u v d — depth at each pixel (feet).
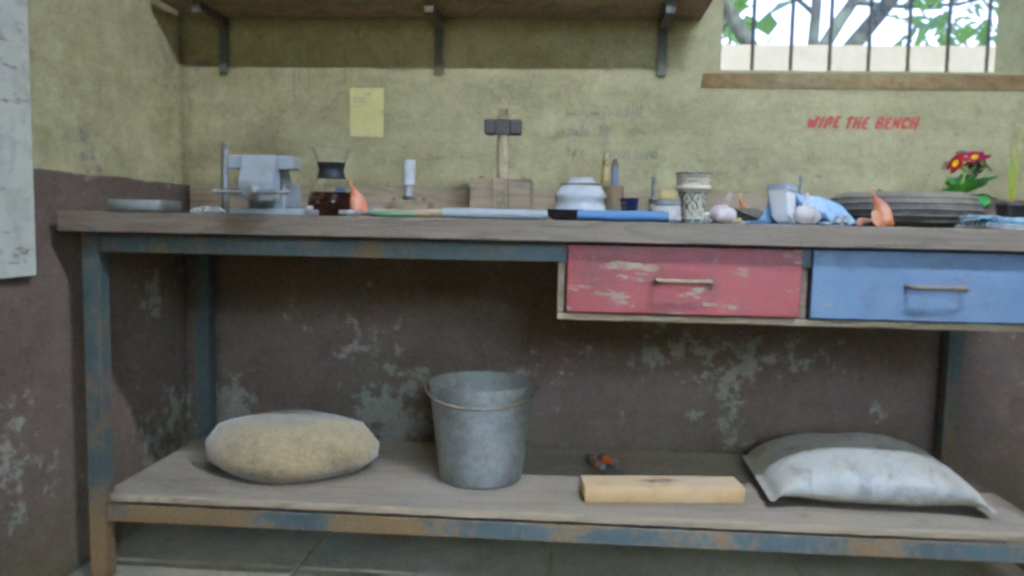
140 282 7.011
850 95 7.250
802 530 5.710
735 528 5.742
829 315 5.469
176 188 7.610
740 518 5.798
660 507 5.994
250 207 5.645
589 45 7.371
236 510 5.937
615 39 7.350
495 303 7.640
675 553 6.744
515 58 7.428
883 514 5.938
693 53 7.313
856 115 7.262
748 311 5.504
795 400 7.523
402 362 7.753
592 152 7.454
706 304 5.520
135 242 5.811
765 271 5.473
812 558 6.695
